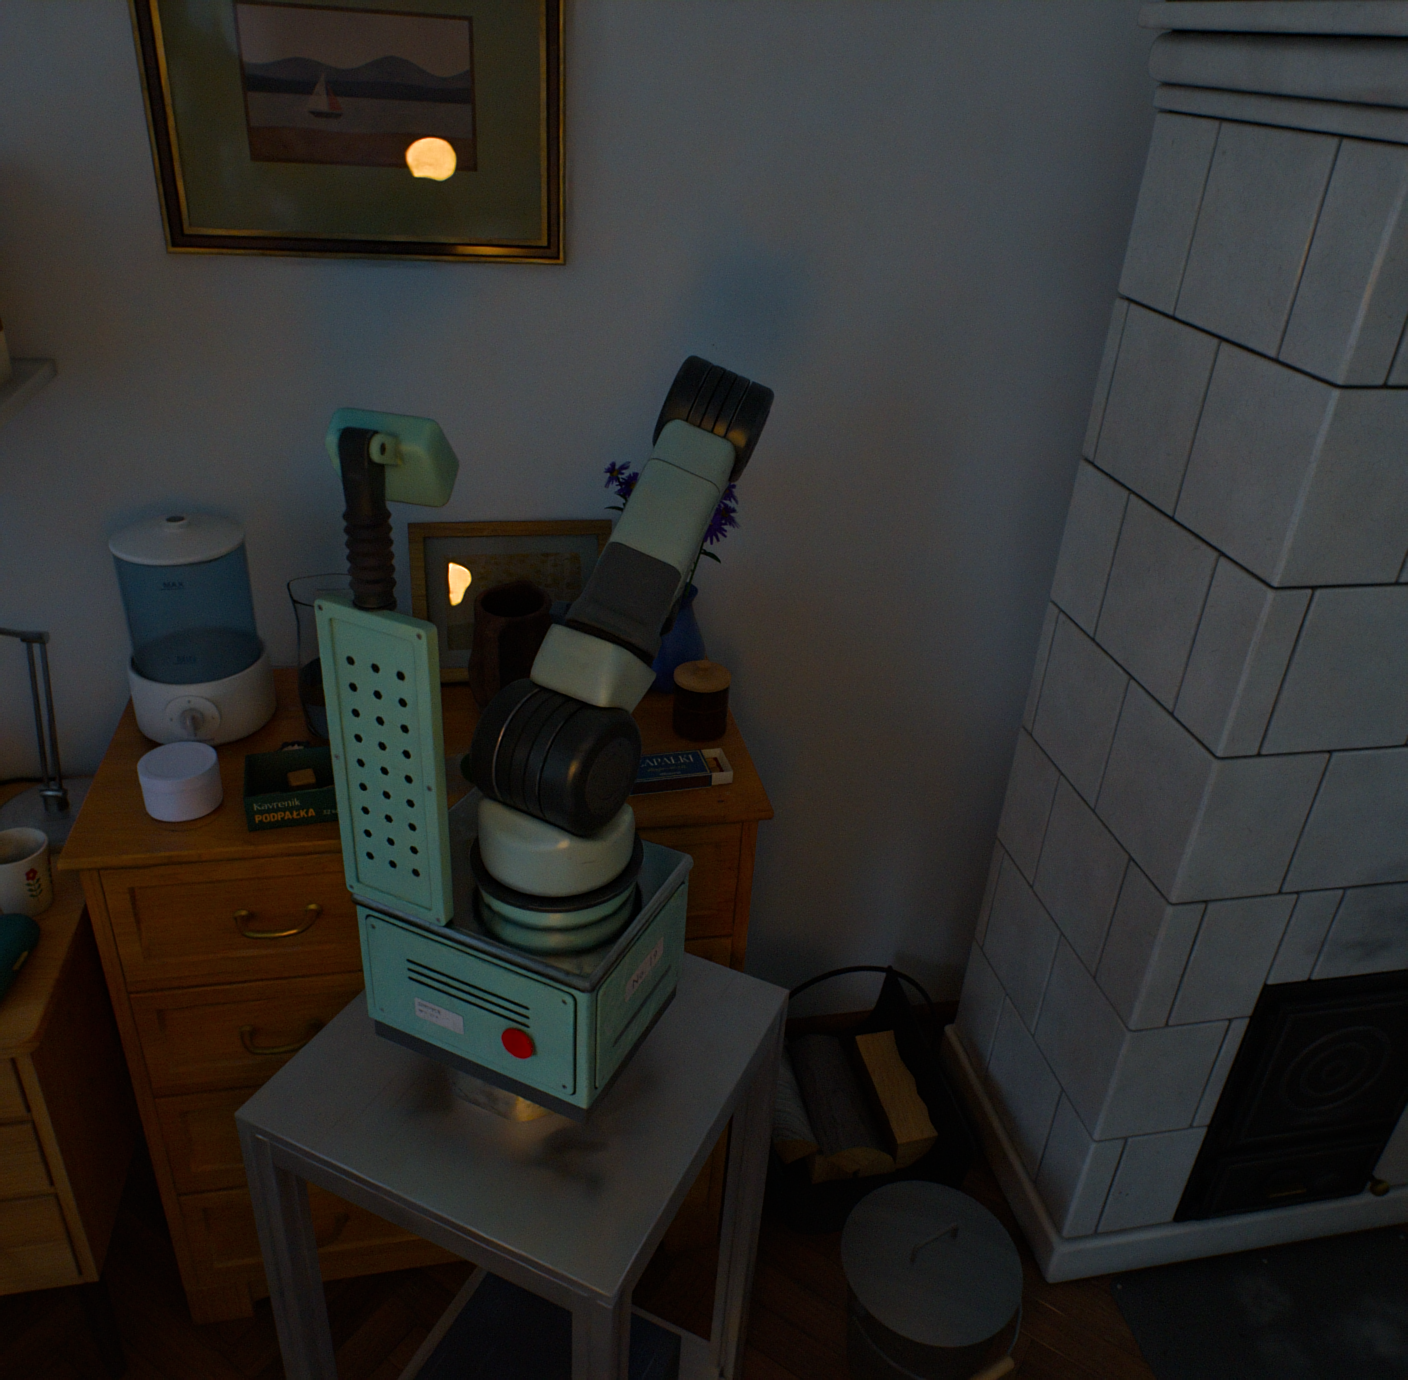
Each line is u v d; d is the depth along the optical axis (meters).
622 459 1.760
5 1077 1.389
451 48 1.437
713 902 1.618
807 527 1.880
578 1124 1.166
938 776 2.190
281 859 1.433
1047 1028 1.954
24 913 1.510
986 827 2.279
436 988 1.096
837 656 2.013
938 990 2.477
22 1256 1.535
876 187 1.644
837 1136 2.025
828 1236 2.030
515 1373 1.542
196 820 1.444
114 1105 1.696
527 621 1.608
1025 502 1.942
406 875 1.047
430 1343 1.682
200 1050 1.558
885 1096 2.163
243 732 1.590
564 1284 1.038
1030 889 1.993
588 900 1.051
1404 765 1.557
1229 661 1.447
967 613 2.026
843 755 2.119
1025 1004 2.028
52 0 1.347
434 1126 1.153
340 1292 1.885
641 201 1.587
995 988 2.143
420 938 1.075
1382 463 1.310
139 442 1.603
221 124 1.425
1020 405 1.854
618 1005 1.080
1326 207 1.254
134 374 1.560
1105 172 1.701
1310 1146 1.925
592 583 1.053
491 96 1.471
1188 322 1.498
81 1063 1.564
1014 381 1.832
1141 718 1.640
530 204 1.543
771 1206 2.075
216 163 1.444
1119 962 1.726
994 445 1.879
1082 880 1.819
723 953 1.664
